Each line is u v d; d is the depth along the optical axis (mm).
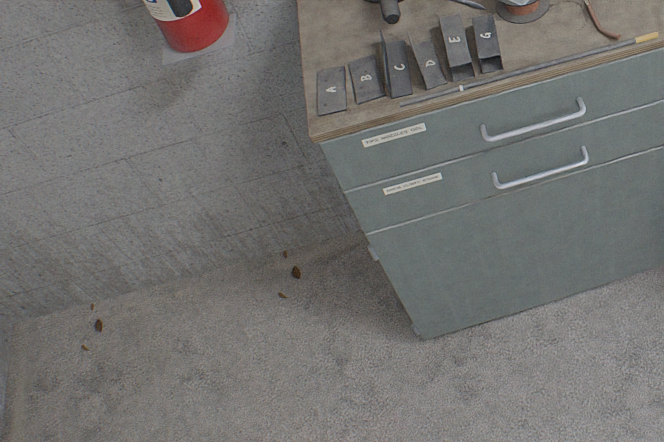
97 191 1686
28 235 1697
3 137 1466
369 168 1337
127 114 1563
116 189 1706
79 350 1876
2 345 1833
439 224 1533
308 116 1254
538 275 1825
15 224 1655
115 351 1883
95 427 1739
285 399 1826
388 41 1364
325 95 1277
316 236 2112
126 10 1386
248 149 1778
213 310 1980
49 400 1775
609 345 1938
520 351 1928
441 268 1656
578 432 1792
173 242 1916
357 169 1328
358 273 2067
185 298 1999
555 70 1321
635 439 1780
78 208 1700
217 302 1996
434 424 1800
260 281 2043
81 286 1907
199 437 1746
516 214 1602
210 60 1551
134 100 1545
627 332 1961
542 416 1817
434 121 1309
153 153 1672
